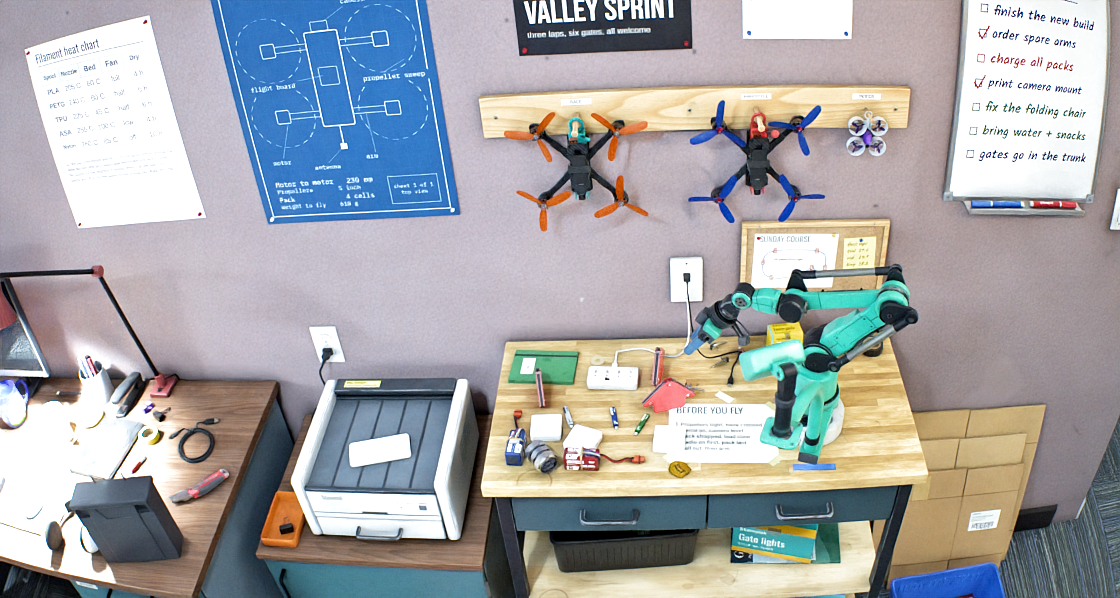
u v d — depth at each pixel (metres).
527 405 1.999
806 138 1.814
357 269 2.104
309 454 1.990
